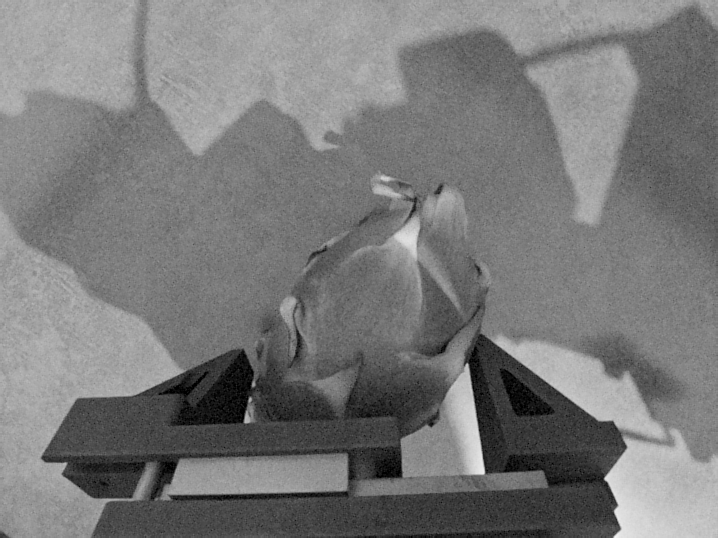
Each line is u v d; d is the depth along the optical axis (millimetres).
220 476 84
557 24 190
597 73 189
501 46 191
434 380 118
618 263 187
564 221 189
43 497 199
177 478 85
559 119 189
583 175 188
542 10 190
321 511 75
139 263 198
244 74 196
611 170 188
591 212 188
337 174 194
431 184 192
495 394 118
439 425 190
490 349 133
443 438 190
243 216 195
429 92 192
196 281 196
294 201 194
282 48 195
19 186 201
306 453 86
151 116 198
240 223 195
